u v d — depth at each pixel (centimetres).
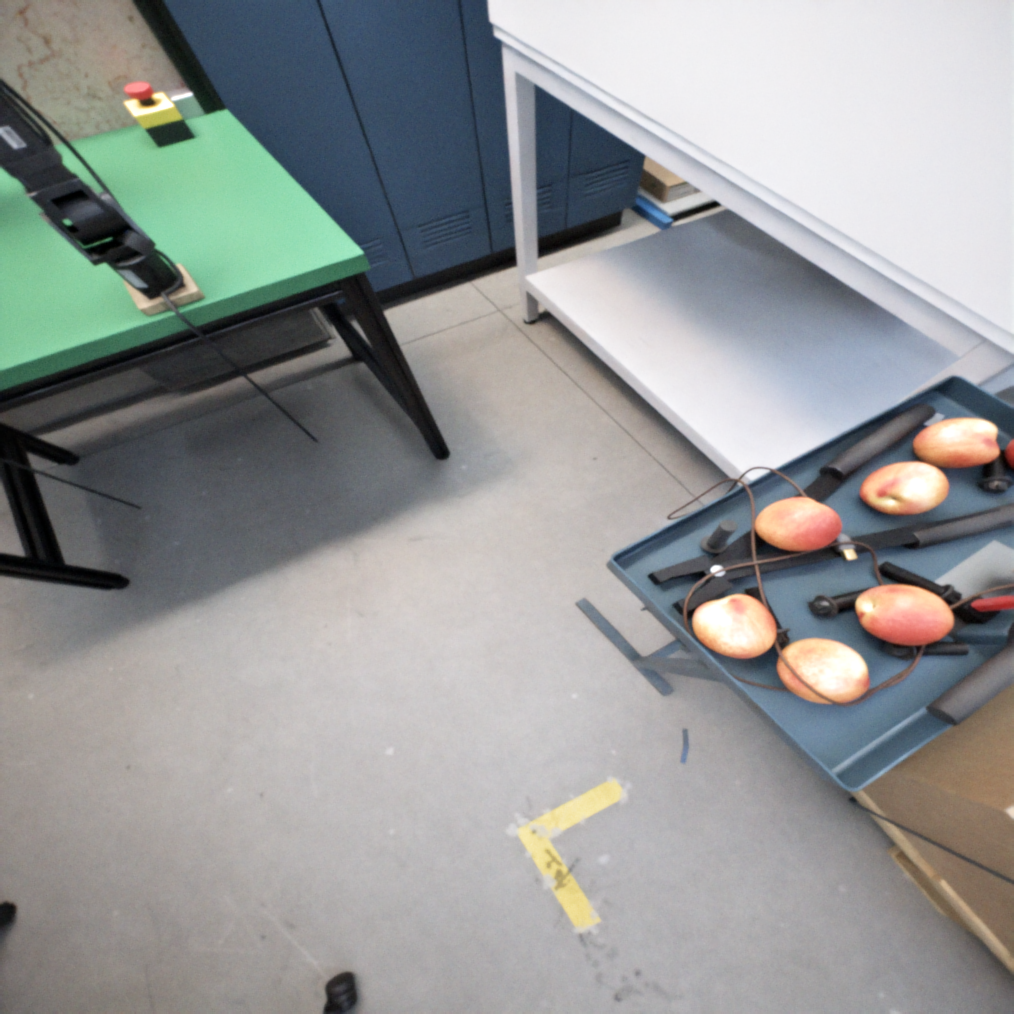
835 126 53.3
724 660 45.6
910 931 92.9
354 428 149.7
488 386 155.1
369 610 124.3
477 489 138.7
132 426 153.1
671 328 132.8
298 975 93.3
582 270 144.3
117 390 154.6
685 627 45.0
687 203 183.7
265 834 103.6
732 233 149.2
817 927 93.7
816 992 89.6
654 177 180.4
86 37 75.8
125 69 80.8
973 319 54.2
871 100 49.3
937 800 69.6
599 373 155.8
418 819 103.8
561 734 110.1
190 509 139.2
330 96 108.0
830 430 116.6
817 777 104.6
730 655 41.8
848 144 53.3
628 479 138.4
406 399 107.9
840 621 46.8
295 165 117.4
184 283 65.7
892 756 39.4
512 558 129.1
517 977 92.0
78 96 81.2
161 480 143.8
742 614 41.1
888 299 61.4
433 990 91.6
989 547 49.5
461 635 120.7
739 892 96.5
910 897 95.2
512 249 175.8
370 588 126.9
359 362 161.5
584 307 137.5
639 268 143.8
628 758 107.5
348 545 132.5
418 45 106.5
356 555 131.1
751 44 55.2
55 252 72.2
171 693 117.0
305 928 96.4
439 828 103.0
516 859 100.1
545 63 83.8
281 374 160.4
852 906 94.9
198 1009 91.6
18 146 48.7
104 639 123.4
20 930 97.9
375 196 132.5
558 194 157.5
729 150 65.2
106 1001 92.6
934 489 45.7
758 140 61.1
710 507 51.5
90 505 140.9
